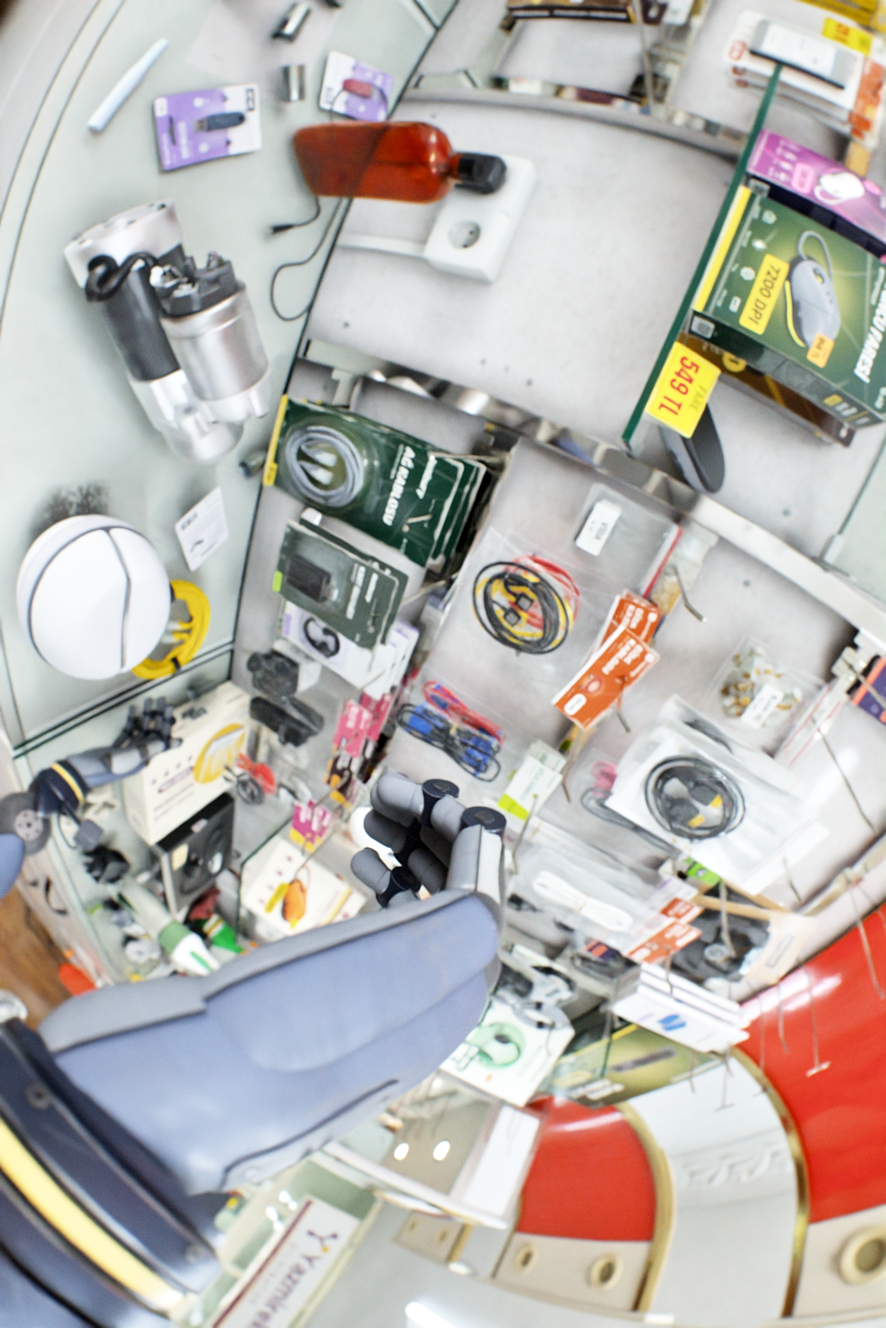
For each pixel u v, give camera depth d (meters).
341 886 0.816
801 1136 0.446
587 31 0.244
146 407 0.348
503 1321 0.740
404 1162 1.095
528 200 0.385
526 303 0.441
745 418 0.397
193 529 0.511
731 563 0.455
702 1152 0.925
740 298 0.241
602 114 0.298
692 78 0.239
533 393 0.478
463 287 0.458
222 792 0.901
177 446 0.394
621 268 0.387
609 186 0.349
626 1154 0.773
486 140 0.367
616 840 0.630
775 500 0.412
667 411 0.306
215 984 0.058
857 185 0.185
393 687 0.692
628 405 0.443
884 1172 0.246
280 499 0.661
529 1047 0.724
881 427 0.332
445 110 0.361
